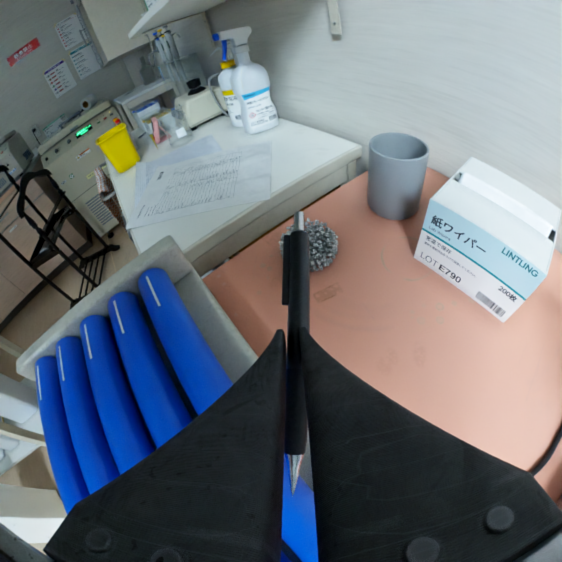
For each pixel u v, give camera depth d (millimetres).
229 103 558
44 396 169
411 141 273
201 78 794
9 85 1012
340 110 445
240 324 277
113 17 615
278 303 282
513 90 173
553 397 149
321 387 63
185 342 175
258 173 454
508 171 250
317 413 54
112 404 157
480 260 199
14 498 525
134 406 171
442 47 209
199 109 643
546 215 170
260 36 441
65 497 115
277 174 441
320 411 54
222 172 484
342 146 460
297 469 97
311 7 299
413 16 201
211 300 240
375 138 279
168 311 193
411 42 237
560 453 115
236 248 437
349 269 288
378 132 410
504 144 232
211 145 579
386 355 226
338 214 340
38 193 1330
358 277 279
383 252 291
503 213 184
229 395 64
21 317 1652
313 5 293
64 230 1615
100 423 165
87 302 212
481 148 267
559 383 153
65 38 1081
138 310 215
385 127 390
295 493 112
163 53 698
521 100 172
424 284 256
